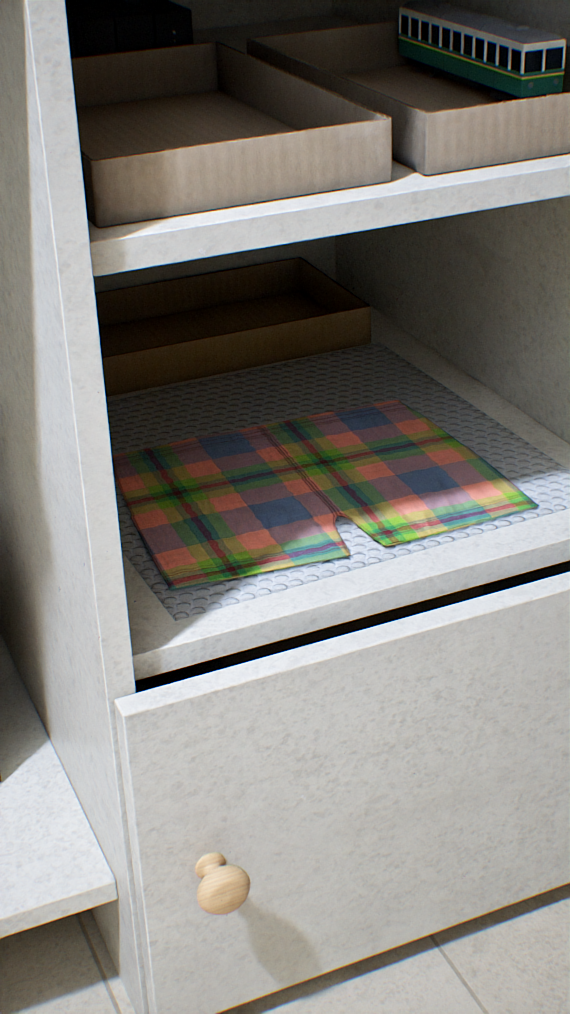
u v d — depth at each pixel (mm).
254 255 1309
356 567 886
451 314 1155
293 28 1181
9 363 848
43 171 654
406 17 980
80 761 932
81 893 895
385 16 1146
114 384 1127
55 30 624
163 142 844
